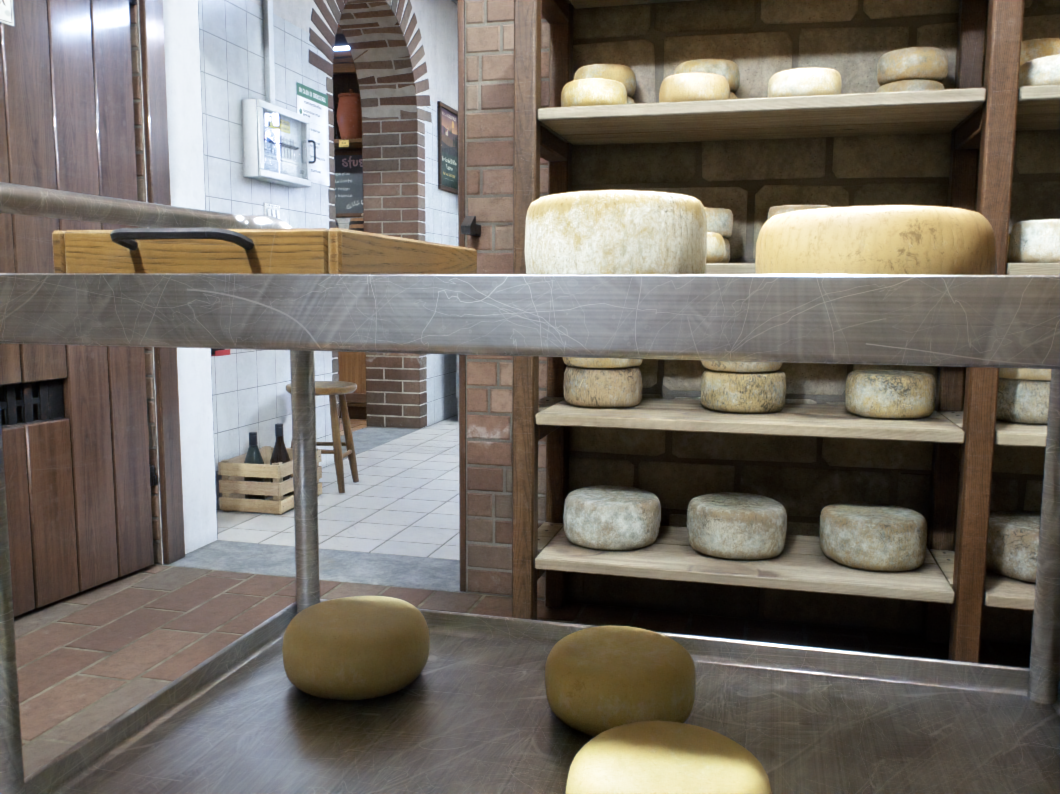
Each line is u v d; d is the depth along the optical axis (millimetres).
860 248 483
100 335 537
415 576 2799
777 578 2032
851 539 2079
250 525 3386
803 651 894
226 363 3644
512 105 2453
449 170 6021
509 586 2614
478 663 907
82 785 682
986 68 1841
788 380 2355
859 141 2248
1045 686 824
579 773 598
